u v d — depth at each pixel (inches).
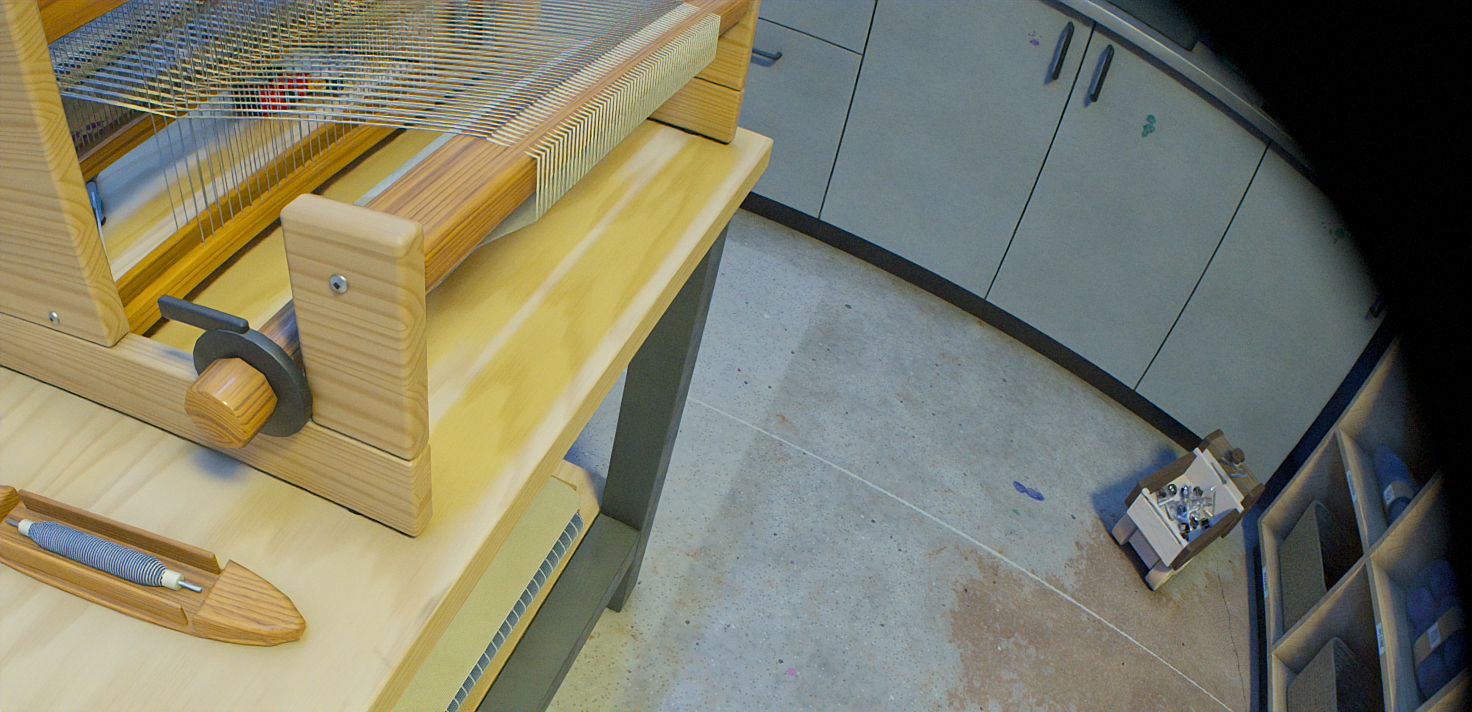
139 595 17.43
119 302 17.72
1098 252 51.56
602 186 25.08
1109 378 62.39
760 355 62.94
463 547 18.81
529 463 19.81
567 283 22.70
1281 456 51.55
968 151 52.18
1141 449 61.13
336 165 23.80
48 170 13.95
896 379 62.52
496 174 14.37
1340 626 41.49
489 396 20.73
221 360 15.91
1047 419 61.72
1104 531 56.69
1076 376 64.67
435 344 21.55
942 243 60.67
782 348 63.42
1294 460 62.95
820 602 53.26
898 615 52.93
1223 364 50.28
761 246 69.60
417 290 13.33
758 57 55.60
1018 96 45.38
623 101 16.97
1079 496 58.11
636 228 24.02
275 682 17.47
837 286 67.54
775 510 56.31
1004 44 42.41
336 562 18.66
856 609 53.07
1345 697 43.16
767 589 53.62
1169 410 57.63
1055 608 53.42
